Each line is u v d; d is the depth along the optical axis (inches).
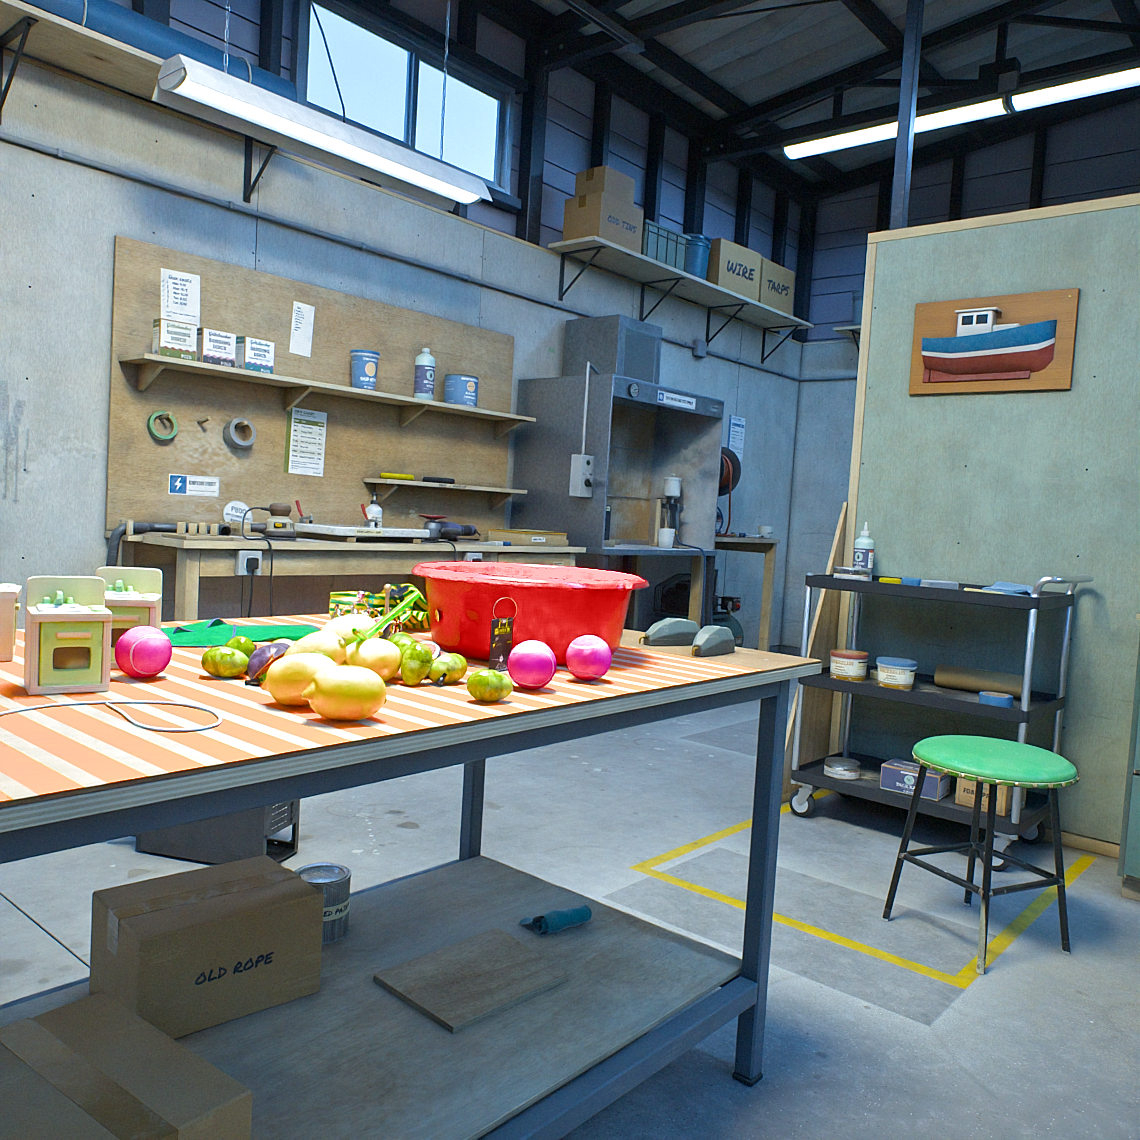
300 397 151.29
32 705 40.72
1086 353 127.51
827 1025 79.21
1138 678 109.82
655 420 220.21
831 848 122.95
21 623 127.75
